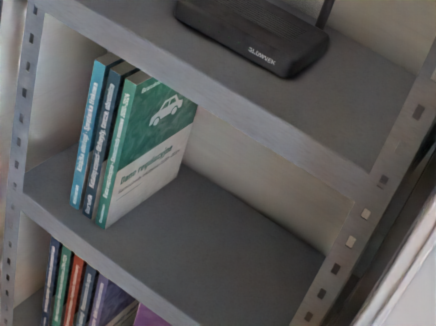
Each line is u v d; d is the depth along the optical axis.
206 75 0.871
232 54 0.925
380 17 1.034
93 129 1.091
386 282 0.697
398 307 0.701
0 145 1.233
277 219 1.316
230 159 1.317
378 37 1.050
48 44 1.193
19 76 1.066
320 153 0.825
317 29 0.972
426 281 0.669
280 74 0.901
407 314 0.698
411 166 0.800
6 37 1.083
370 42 1.062
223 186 1.355
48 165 1.265
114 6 0.947
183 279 1.144
